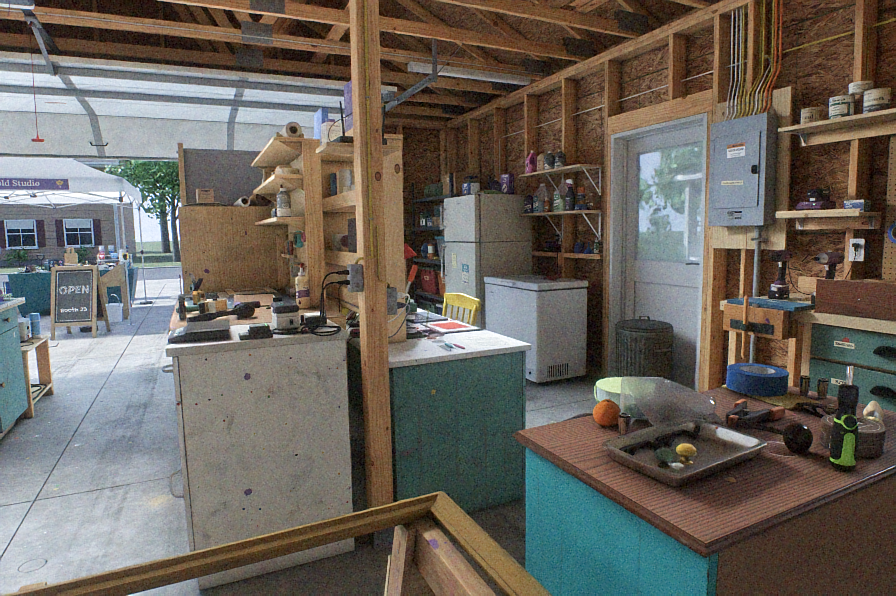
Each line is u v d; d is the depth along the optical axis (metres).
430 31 3.876
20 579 1.942
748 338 3.361
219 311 2.576
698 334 3.638
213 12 4.326
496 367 2.409
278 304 2.112
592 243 4.768
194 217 3.492
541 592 0.764
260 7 3.368
